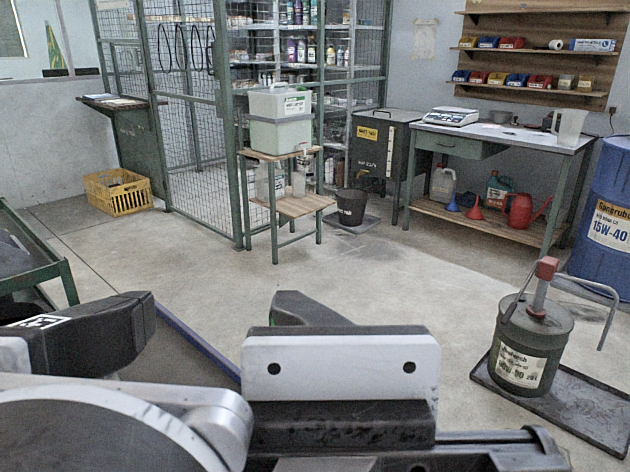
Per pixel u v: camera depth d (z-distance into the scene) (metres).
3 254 1.147
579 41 2.568
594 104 2.735
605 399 1.790
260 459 0.081
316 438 0.083
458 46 3.050
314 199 2.865
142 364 0.709
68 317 0.129
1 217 1.583
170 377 0.683
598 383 1.850
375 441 0.083
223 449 0.067
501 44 2.846
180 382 0.673
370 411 0.086
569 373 1.926
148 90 3.230
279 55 3.931
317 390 0.089
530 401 1.778
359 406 0.088
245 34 4.849
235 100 5.013
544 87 2.749
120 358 0.141
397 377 0.089
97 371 0.136
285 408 0.087
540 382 1.754
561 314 1.763
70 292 1.240
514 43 2.790
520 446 0.083
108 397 0.062
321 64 3.093
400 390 0.090
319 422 0.082
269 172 2.567
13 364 0.087
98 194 3.602
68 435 0.053
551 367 1.727
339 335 0.092
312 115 2.693
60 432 0.053
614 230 2.335
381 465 0.082
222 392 0.074
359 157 3.485
